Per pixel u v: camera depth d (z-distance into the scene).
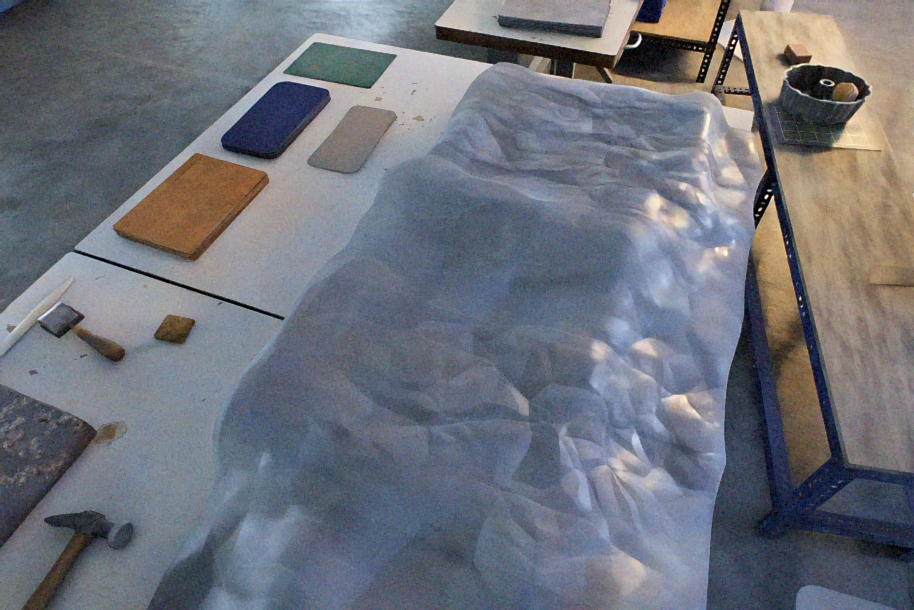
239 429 0.792
